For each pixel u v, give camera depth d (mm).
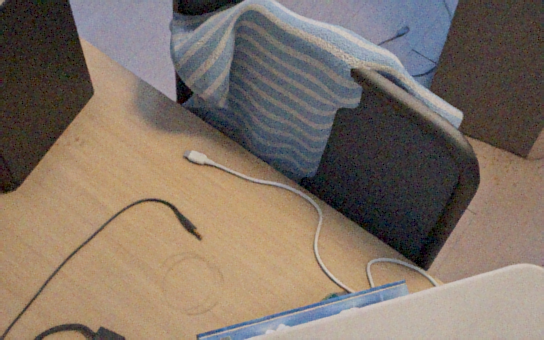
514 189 1741
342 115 833
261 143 924
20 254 827
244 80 899
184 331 789
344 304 732
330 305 729
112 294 807
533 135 1707
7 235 838
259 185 882
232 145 909
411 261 839
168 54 1911
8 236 838
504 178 1755
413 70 1911
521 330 363
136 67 1887
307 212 866
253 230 852
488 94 1664
